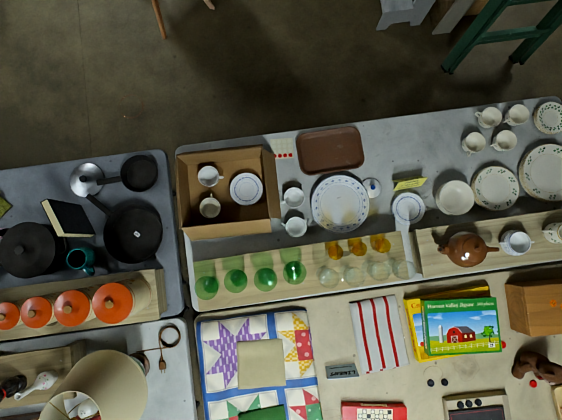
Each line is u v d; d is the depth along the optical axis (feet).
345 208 4.870
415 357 4.722
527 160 4.880
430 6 7.165
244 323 4.647
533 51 7.027
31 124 7.546
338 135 5.044
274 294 4.390
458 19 7.302
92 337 4.779
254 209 4.936
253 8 7.813
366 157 5.027
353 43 7.744
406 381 4.739
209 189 4.963
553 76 7.688
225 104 7.603
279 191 4.976
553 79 7.682
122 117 7.567
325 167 4.999
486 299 4.526
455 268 4.428
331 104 7.611
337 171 4.939
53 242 4.559
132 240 4.891
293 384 4.611
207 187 4.965
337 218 4.856
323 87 7.646
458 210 4.775
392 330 4.782
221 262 4.425
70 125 7.547
